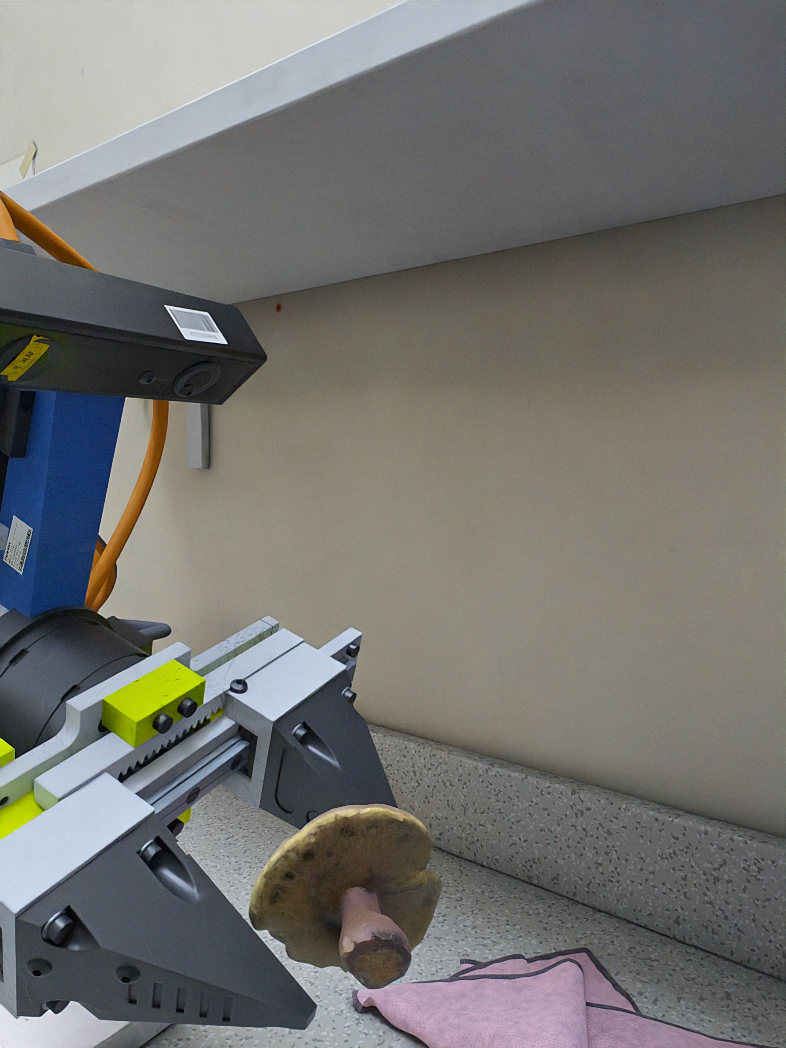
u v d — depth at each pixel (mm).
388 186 442
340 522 694
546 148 389
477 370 595
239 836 642
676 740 515
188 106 387
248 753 268
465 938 505
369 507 671
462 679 620
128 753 230
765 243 464
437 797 617
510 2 273
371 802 253
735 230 474
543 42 292
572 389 547
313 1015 201
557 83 323
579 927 517
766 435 470
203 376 275
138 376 255
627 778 538
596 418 537
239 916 207
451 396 611
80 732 230
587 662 552
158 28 816
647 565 520
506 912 534
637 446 520
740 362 477
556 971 421
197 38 778
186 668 252
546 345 558
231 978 195
